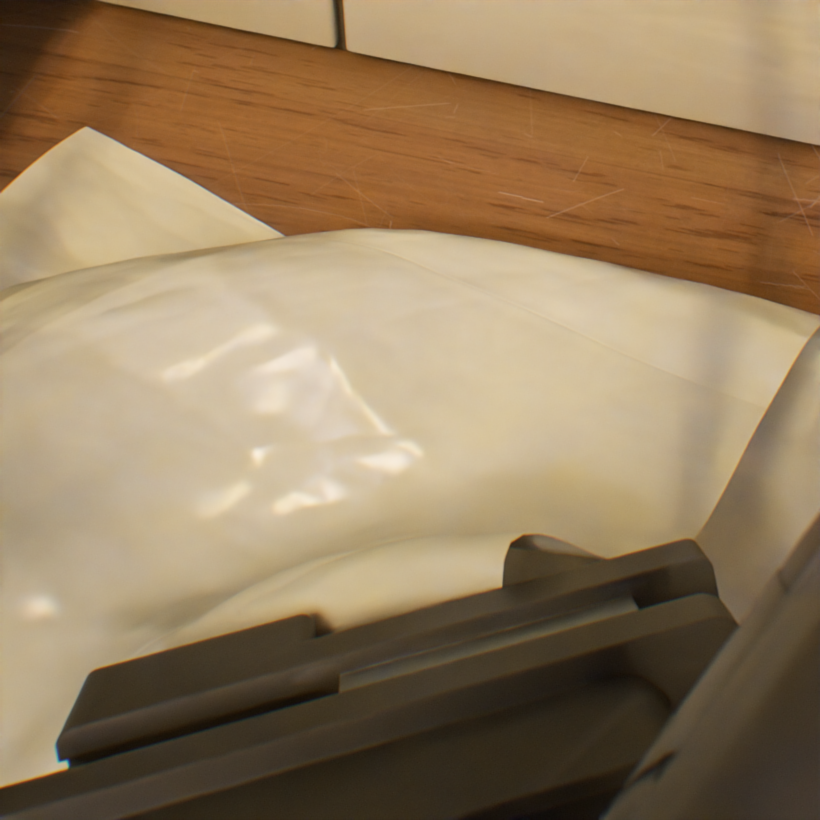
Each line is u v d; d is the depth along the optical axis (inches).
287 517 8.87
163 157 12.88
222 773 5.45
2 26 13.68
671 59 12.82
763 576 10.57
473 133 13.46
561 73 13.34
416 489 8.90
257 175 12.86
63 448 8.56
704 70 12.87
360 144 13.22
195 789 5.43
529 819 5.68
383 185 12.94
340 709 5.64
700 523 8.06
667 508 8.22
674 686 5.78
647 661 5.76
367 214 12.71
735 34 12.32
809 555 2.98
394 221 12.70
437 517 8.55
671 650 5.78
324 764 5.47
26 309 9.64
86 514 8.67
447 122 13.51
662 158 13.51
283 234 12.48
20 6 13.87
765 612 2.99
